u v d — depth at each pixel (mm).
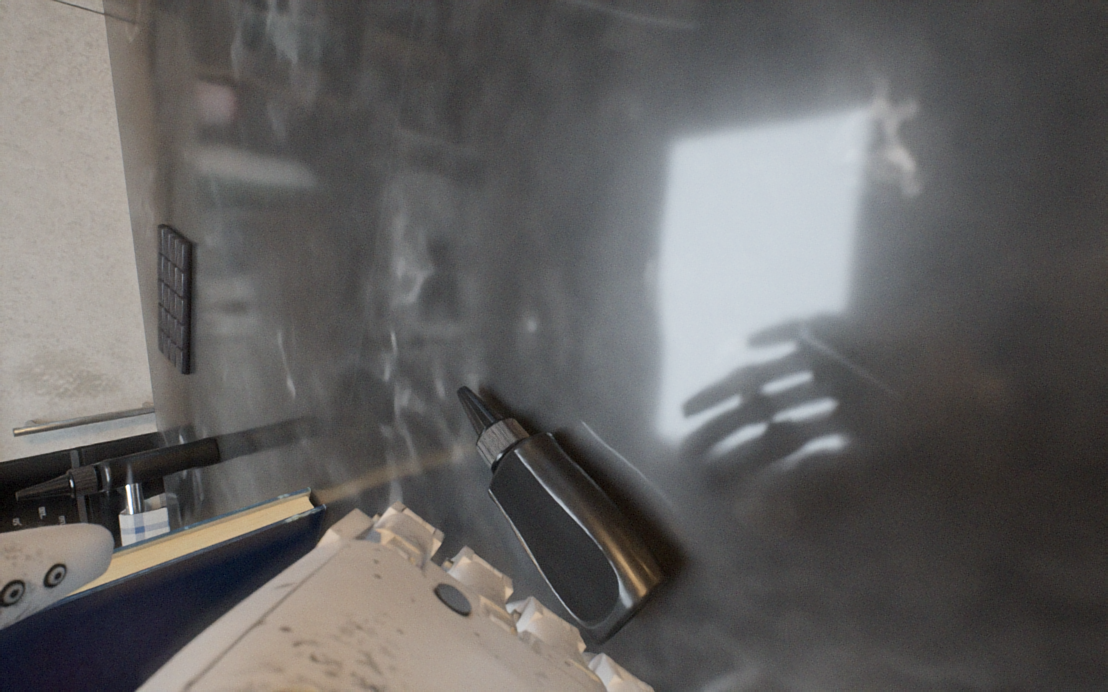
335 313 347
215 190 431
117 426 806
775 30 171
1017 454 148
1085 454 140
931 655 167
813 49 166
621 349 221
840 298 170
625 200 211
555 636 111
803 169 172
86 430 778
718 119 186
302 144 346
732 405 195
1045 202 139
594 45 211
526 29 229
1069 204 136
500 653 65
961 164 148
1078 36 131
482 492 283
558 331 239
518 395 259
